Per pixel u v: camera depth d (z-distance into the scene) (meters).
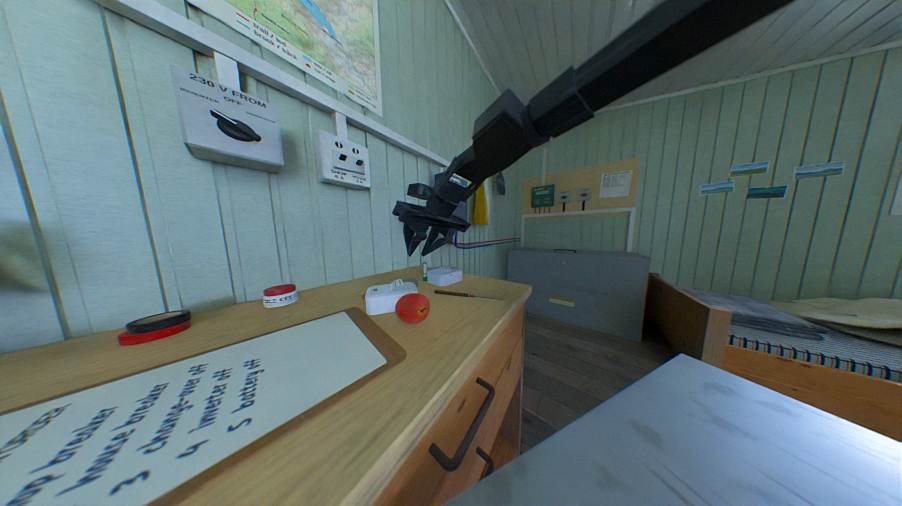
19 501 0.103
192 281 0.359
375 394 0.173
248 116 0.352
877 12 0.803
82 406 0.160
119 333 0.285
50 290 0.262
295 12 0.457
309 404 0.160
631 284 1.287
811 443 0.158
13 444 0.131
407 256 0.820
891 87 0.910
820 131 1.029
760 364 0.738
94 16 0.275
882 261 0.962
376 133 0.638
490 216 1.558
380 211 0.691
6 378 0.196
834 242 1.038
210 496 0.106
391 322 0.312
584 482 0.134
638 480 0.135
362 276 0.647
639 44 0.097
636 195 1.510
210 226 0.373
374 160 0.659
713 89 1.236
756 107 1.144
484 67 1.284
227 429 0.140
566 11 0.919
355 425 0.145
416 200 0.849
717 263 1.297
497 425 0.377
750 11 0.085
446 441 0.215
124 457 0.123
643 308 1.260
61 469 0.117
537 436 0.699
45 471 0.116
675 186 1.383
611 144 1.588
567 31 1.011
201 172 0.360
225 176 0.389
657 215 1.457
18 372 0.205
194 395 0.170
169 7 0.323
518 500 0.126
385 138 0.672
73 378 0.195
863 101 0.953
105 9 0.284
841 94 0.988
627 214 1.555
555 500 0.126
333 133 0.546
